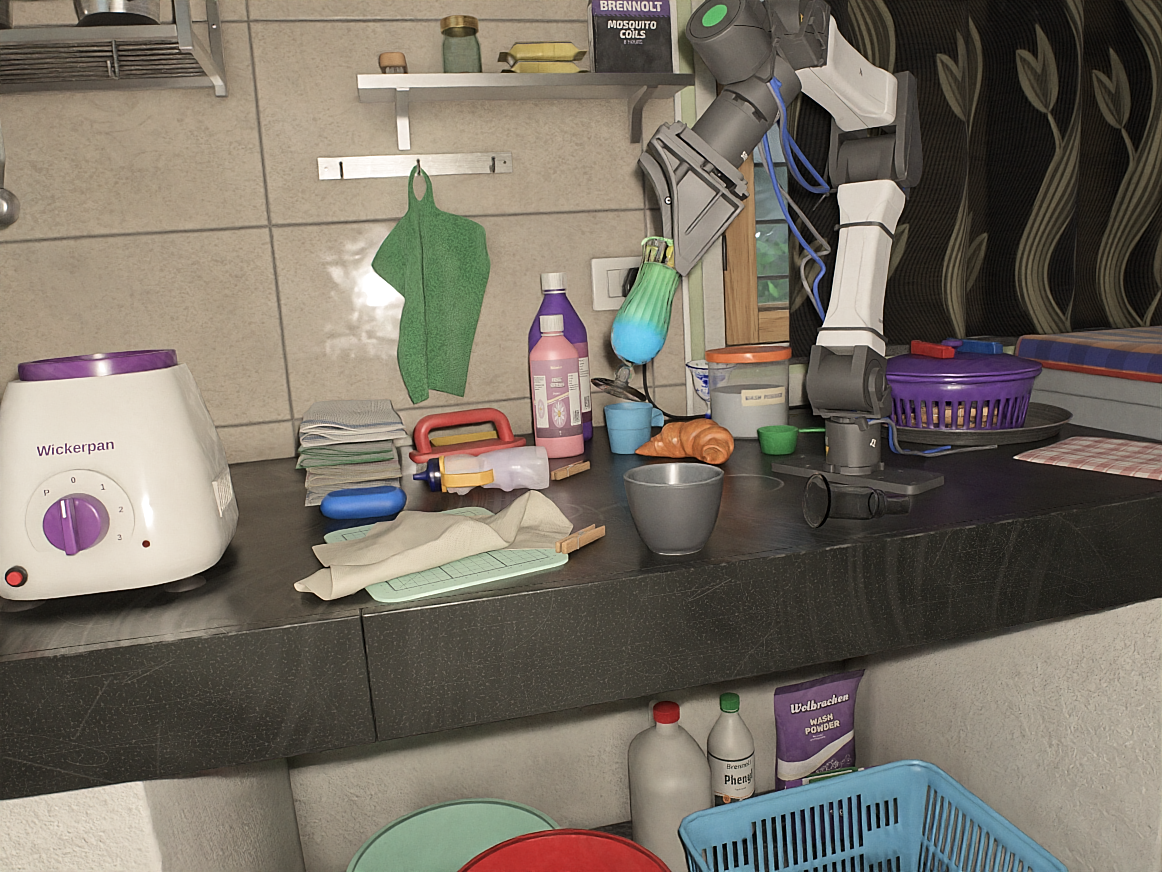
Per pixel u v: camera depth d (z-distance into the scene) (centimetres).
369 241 130.5
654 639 71.1
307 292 129.5
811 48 75.0
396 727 66.8
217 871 84.8
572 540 76.4
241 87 122.4
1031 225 145.8
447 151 131.1
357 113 127.0
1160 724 94.2
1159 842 95.5
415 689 66.7
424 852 143.7
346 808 145.5
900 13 135.6
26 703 59.6
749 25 69.1
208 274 125.6
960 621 78.6
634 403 124.3
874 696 155.4
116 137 119.4
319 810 144.4
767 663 74.2
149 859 66.6
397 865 140.0
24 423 69.0
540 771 153.4
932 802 129.5
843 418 95.7
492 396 139.2
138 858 66.4
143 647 61.1
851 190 95.6
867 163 94.9
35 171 117.5
